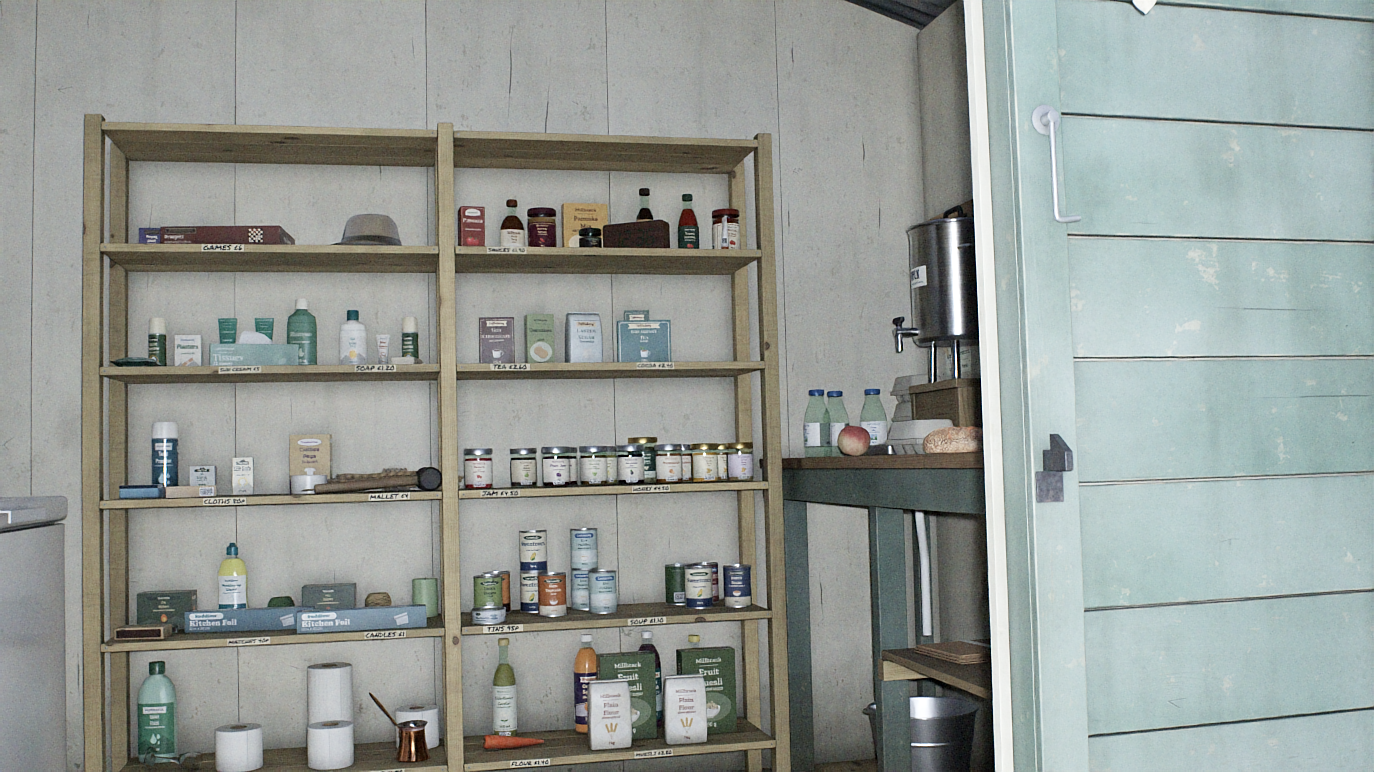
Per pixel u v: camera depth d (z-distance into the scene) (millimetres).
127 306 3278
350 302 3422
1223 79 1265
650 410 3591
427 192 3529
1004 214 1214
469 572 3448
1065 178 1216
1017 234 1190
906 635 2884
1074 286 1211
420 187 3484
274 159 3348
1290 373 1262
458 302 3488
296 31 3434
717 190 3677
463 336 3485
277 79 3415
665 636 3559
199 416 3314
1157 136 1244
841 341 3734
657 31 3667
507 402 3501
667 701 3249
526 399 3513
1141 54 1245
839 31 3797
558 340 3544
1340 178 1290
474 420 3477
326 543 3367
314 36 3444
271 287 3377
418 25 3511
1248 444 1243
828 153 3763
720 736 3335
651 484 3305
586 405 3550
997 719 1212
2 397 3206
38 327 3237
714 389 3637
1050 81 1200
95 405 2955
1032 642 1171
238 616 3120
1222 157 1260
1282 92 1280
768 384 3333
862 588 3700
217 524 3307
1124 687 1196
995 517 1218
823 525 3685
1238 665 1226
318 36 3447
